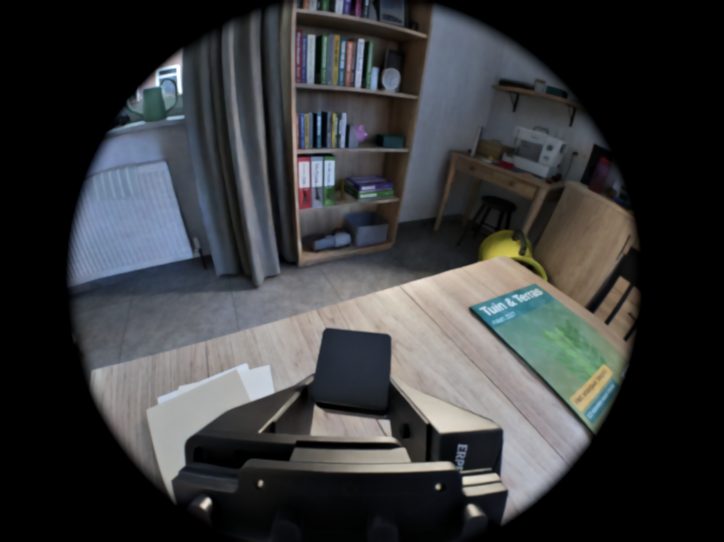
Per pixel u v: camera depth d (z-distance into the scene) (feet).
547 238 5.034
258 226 4.714
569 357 1.179
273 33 3.171
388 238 6.784
